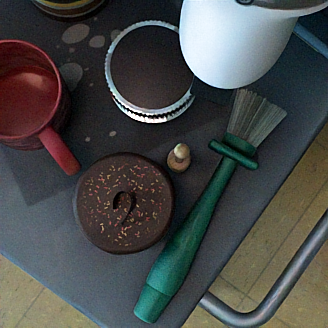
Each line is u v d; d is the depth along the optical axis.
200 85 0.417
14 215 0.783
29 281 1.571
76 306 0.779
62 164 0.710
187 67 0.713
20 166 0.787
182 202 0.787
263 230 1.587
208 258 0.784
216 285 1.578
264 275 1.581
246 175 0.791
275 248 1.585
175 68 0.713
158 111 0.714
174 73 0.713
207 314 1.573
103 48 0.797
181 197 0.788
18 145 0.738
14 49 0.723
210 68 0.381
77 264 0.781
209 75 0.385
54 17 0.784
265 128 0.763
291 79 0.798
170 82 0.712
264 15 0.351
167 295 0.757
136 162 0.712
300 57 0.800
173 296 0.781
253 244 1.585
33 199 0.785
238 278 1.579
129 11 0.800
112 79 0.713
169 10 0.801
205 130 0.793
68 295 0.779
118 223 0.708
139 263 0.782
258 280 1.580
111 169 0.711
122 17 0.799
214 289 1.577
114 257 0.782
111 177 0.711
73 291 0.779
